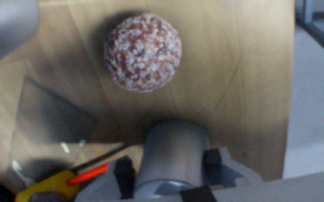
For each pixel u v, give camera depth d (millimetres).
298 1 897
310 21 812
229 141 170
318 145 1323
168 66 108
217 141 171
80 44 140
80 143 191
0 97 175
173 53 107
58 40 140
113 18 128
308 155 1380
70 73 153
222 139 169
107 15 128
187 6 120
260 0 112
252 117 155
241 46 128
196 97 151
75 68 150
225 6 117
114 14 127
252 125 159
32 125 189
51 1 126
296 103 1177
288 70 132
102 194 131
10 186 261
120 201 106
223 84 143
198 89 148
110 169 144
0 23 102
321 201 84
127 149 188
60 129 186
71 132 186
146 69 104
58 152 204
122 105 163
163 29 106
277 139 163
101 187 130
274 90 141
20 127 193
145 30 102
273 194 93
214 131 166
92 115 172
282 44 124
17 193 269
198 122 163
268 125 157
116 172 141
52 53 146
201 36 128
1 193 257
